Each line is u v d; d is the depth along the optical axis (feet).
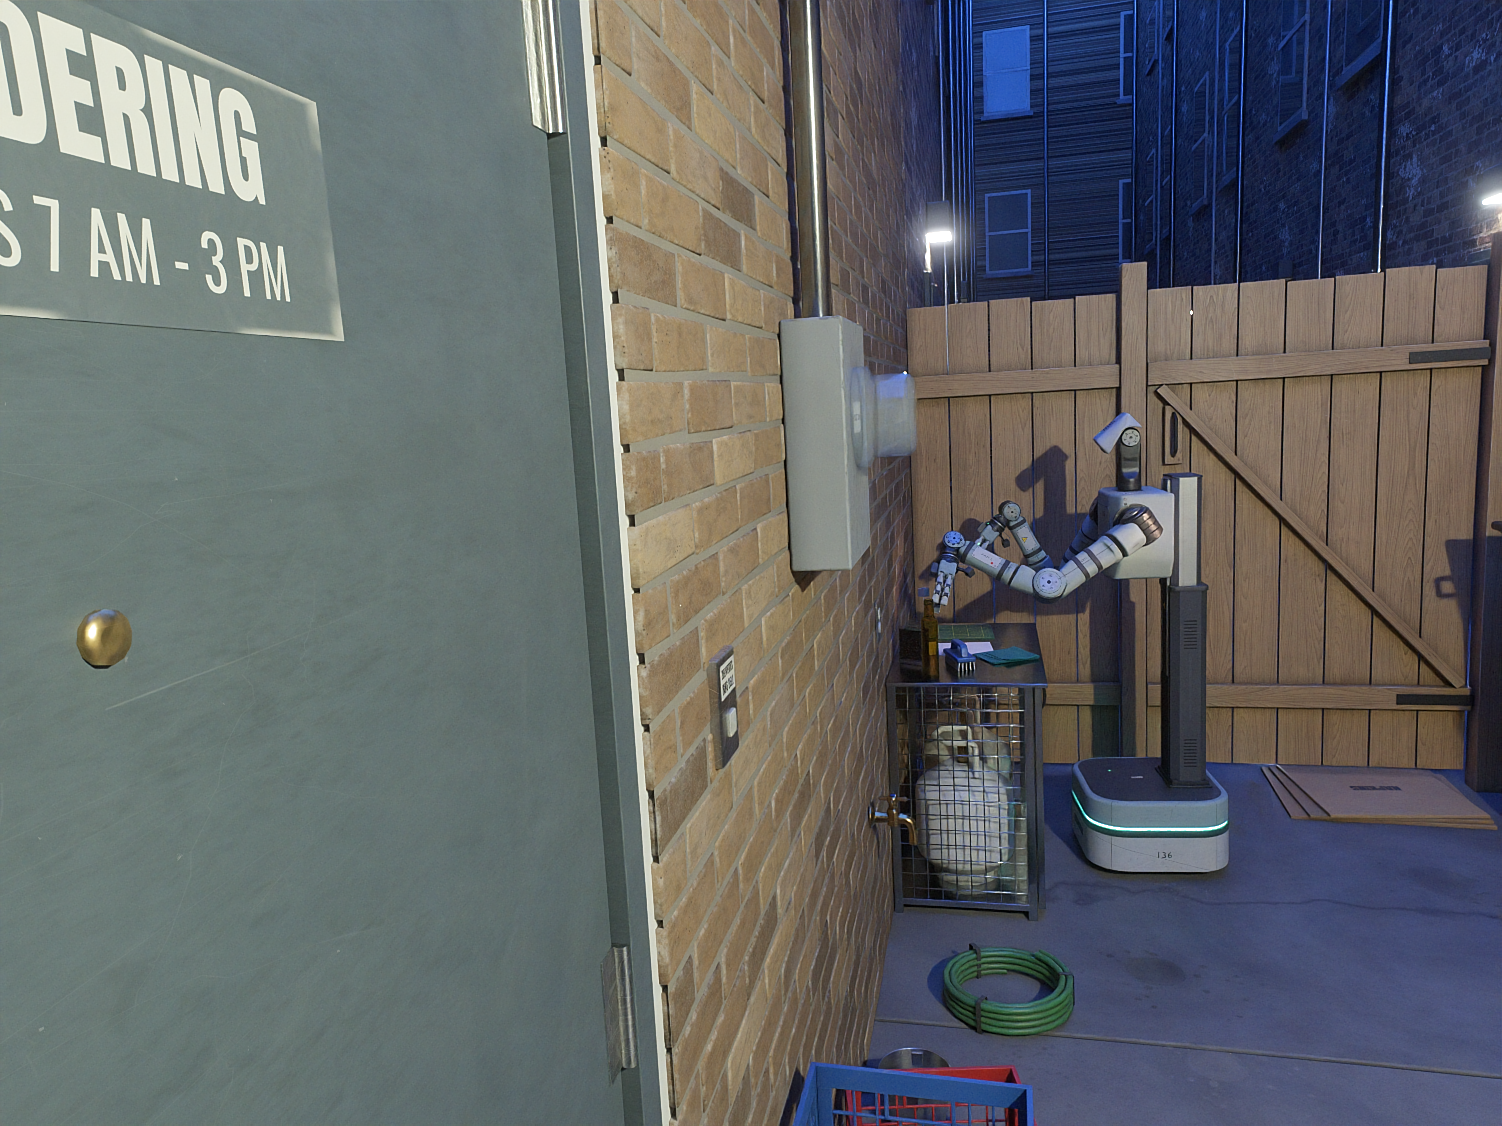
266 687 1.646
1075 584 10.321
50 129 1.297
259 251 1.651
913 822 8.686
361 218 1.923
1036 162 70.489
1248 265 39.430
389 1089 1.958
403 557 2.030
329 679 1.800
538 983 2.585
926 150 19.984
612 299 3.141
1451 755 13.131
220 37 1.587
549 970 2.649
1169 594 11.085
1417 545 12.845
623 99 3.164
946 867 10.721
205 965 1.515
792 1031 5.447
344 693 1.840
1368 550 12.973
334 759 1.809
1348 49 28.278
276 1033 1.659
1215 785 11.265
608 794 3.018
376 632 1.937
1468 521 12.688
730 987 4.183
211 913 1.527
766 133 5.221
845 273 8.032
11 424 1.236
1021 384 13.436
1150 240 62.287
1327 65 29.692
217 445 1.554
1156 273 60.758
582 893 2.865
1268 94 36.458
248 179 1.632
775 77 5.533
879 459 10.262
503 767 2.422
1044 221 70.664
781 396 5.476
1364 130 27.355
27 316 1.258
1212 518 13.306
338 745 1.821
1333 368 12.628
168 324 1.467
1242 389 12.999
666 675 3.466
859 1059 7.866
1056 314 13.335
